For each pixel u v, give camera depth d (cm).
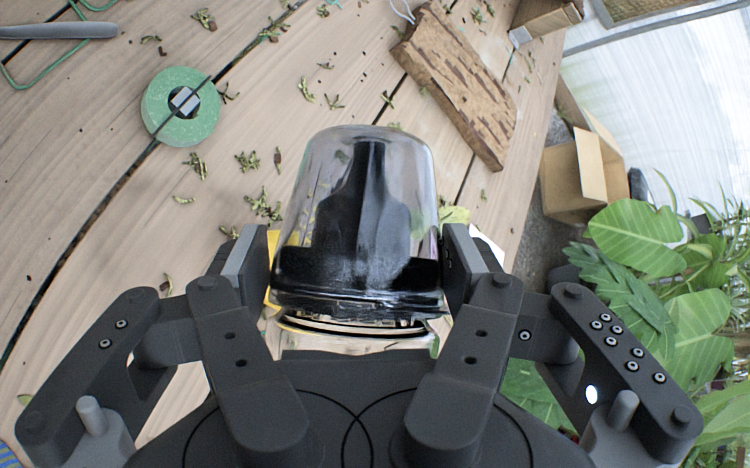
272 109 37.8
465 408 6.9
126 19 29.2
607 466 7.2
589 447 8.1
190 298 11.0
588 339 9.6
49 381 7.8
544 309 11.5
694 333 140.8
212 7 34.6
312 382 8.6
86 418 7.4
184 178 31.8
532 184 67.6
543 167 256.7
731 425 122.3
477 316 9.6
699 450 124.3
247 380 7.8
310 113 40.5
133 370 11.2
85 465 6.9
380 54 48.1
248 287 12.9
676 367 139.6
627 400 7.7
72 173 26.1
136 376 11.0
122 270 28.0
